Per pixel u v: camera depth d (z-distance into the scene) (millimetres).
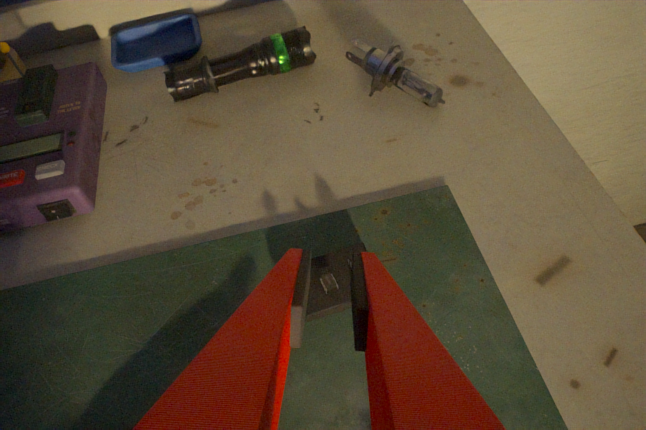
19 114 426
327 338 319
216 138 450
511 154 397
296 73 494
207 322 336
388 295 92
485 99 439
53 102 451
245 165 425
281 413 294
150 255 376
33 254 393
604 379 286
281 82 488
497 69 461
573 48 766
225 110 472
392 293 93
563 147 395
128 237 392
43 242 400
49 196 382
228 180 417
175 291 354
